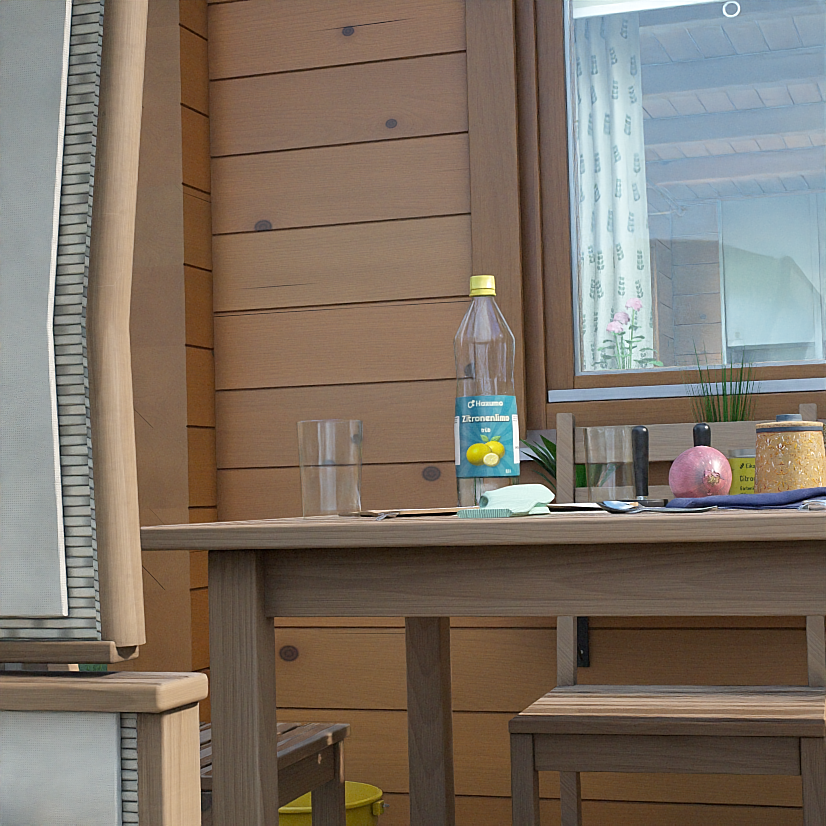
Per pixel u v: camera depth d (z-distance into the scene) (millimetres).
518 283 3371
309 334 3539
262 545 1562
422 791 2227
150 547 1597
